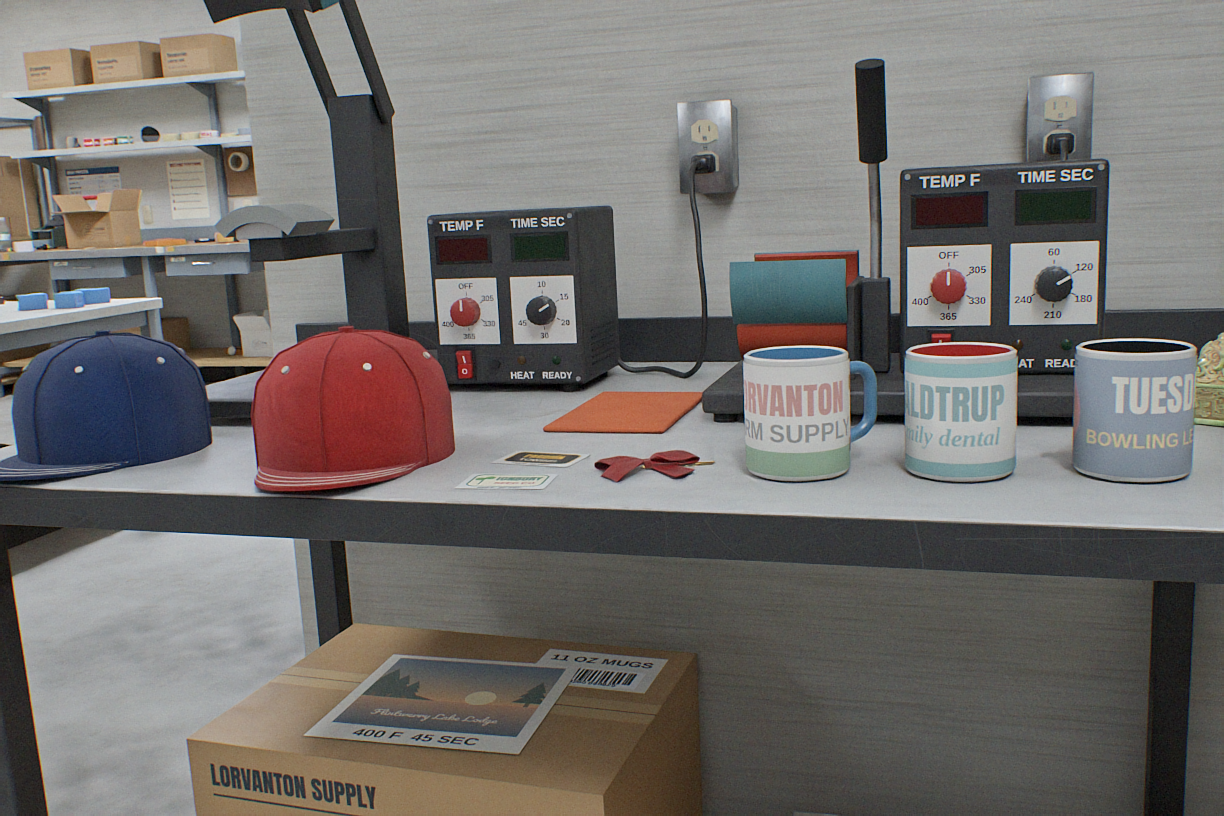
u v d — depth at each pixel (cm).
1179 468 83.8
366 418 97.5
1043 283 108.2
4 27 736.8
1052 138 130.6
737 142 148.9
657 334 155.0
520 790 115.6
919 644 155.4
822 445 88.5
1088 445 85.8
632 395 128.0
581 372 133.9
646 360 156.2
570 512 86.3
